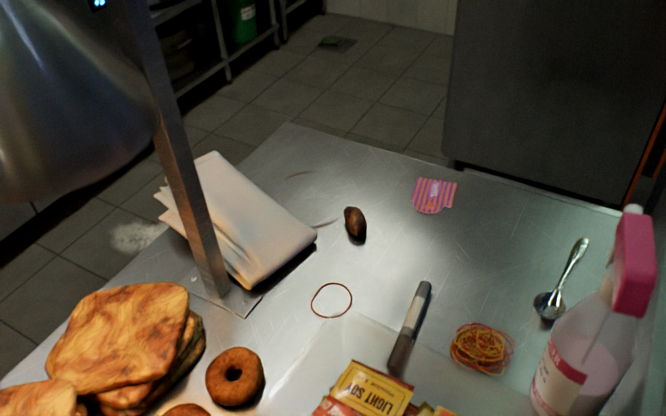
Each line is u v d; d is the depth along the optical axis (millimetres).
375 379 549
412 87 2770
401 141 2415
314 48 3160
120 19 449
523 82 1747
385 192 861
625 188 1794
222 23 2785
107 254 1963
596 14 1506
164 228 2049
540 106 1768
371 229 798
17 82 343
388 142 2414
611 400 582
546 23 1593
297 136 992
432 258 750
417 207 827
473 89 1855
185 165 562
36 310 1783
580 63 1615
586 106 1688
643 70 1533
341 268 743
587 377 484
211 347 657
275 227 762
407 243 773
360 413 530
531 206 821
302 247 752
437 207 825
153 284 673
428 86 2770
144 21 458
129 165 2368
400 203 839
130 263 769
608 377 477
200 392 613
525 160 1927
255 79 2908
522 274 721
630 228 430
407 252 760
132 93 400
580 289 698
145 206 2156
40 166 355
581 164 1823
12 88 342
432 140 2410
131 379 575
